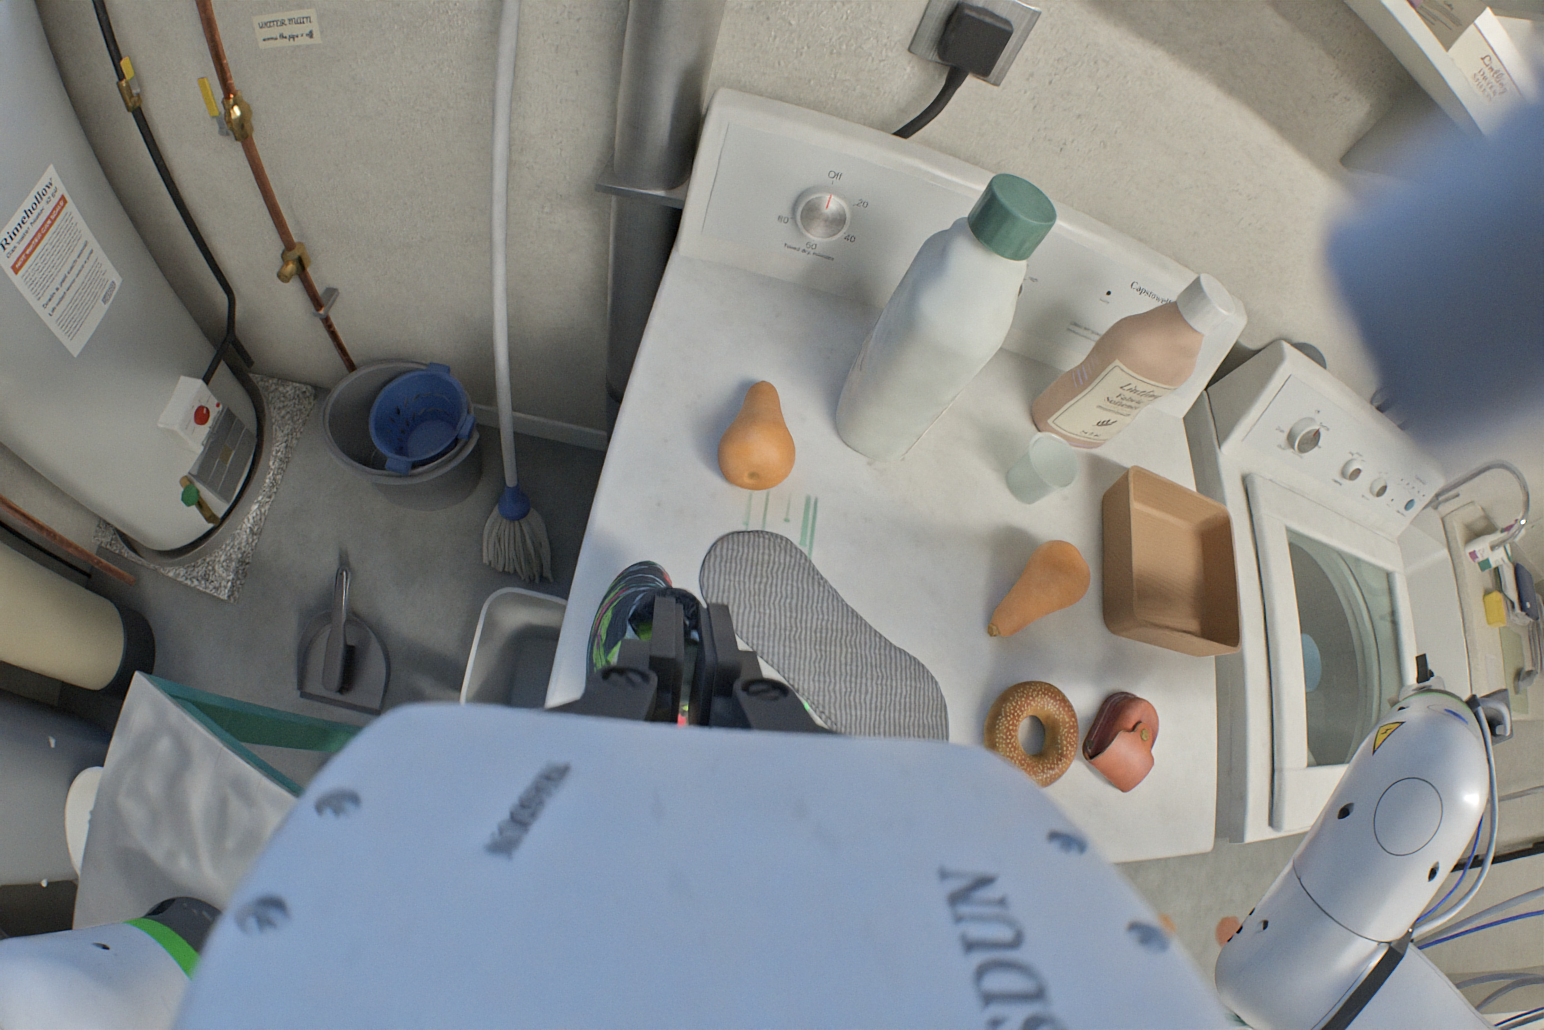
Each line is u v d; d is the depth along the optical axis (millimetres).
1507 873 1020
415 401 1244
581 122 710
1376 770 213
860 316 695
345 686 1178
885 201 615
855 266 671
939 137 679
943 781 77
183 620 1096
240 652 1125
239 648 1127
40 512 807
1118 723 546
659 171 672
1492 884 1078
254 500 1204
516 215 871
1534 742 1132
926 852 59
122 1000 134
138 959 174
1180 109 548
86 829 628
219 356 956
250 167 661
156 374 789
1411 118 373
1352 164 487
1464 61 203
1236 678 668
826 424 628
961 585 597
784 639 529
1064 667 591
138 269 681
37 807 520
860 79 622
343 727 766
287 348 1249
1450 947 1140
